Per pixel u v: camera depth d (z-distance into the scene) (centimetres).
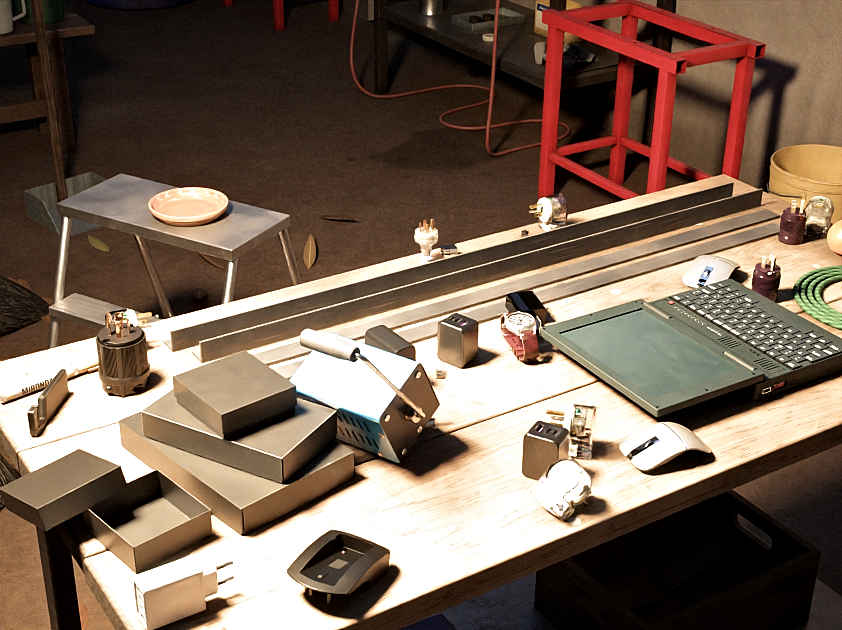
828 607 215.2
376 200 428.0
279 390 139.0
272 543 131.8
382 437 140.1
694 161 456.2
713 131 444.7
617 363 158.0
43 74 397.0
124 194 274.5
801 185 353.2
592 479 142.4
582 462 145.3
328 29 610.0
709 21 434.0
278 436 137.1
